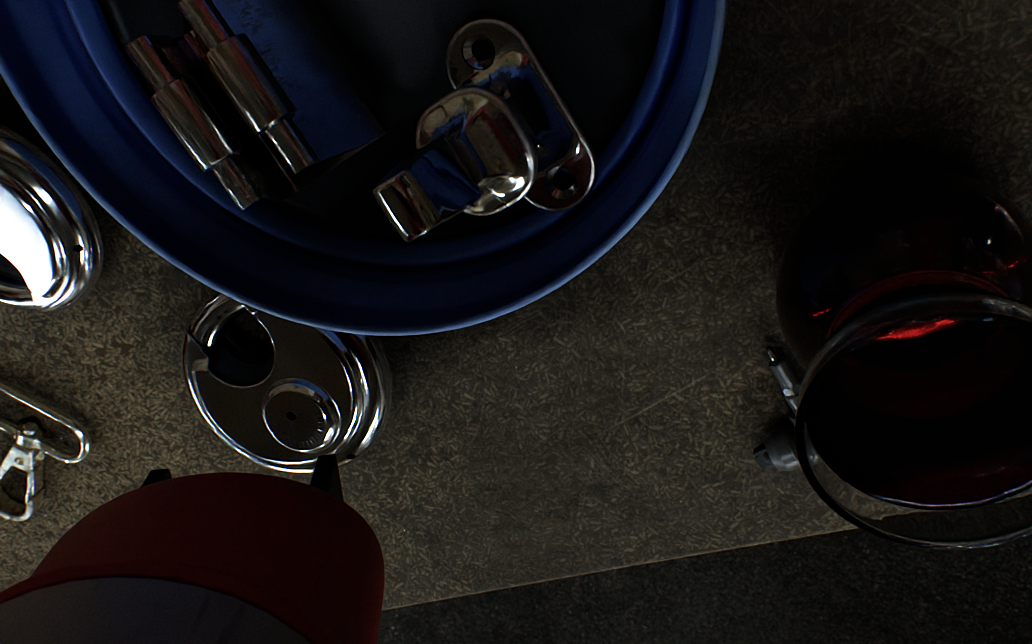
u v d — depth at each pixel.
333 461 0.243
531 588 1.586
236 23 0.233
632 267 0.276
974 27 0.228
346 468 0.337
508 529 0.335
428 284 0.275
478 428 0.316
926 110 0.239
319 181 0.280
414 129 0.264
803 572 1.452
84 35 0.263
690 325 0.281
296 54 0.241
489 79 0.242
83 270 0.295
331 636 0.176
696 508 0.314
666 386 0.293
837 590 1.455
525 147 0.210
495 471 0.324
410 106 0.261
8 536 0.391
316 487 0.219
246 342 0.319
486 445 0.319
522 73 0.239
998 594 1.397
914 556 1.396
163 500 0.203
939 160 0.244
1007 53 0.229
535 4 0.242
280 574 0.185
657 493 0.314
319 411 0.293
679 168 0.259
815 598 1.472
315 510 0.207
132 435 0.350
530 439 0.314
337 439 0.299
